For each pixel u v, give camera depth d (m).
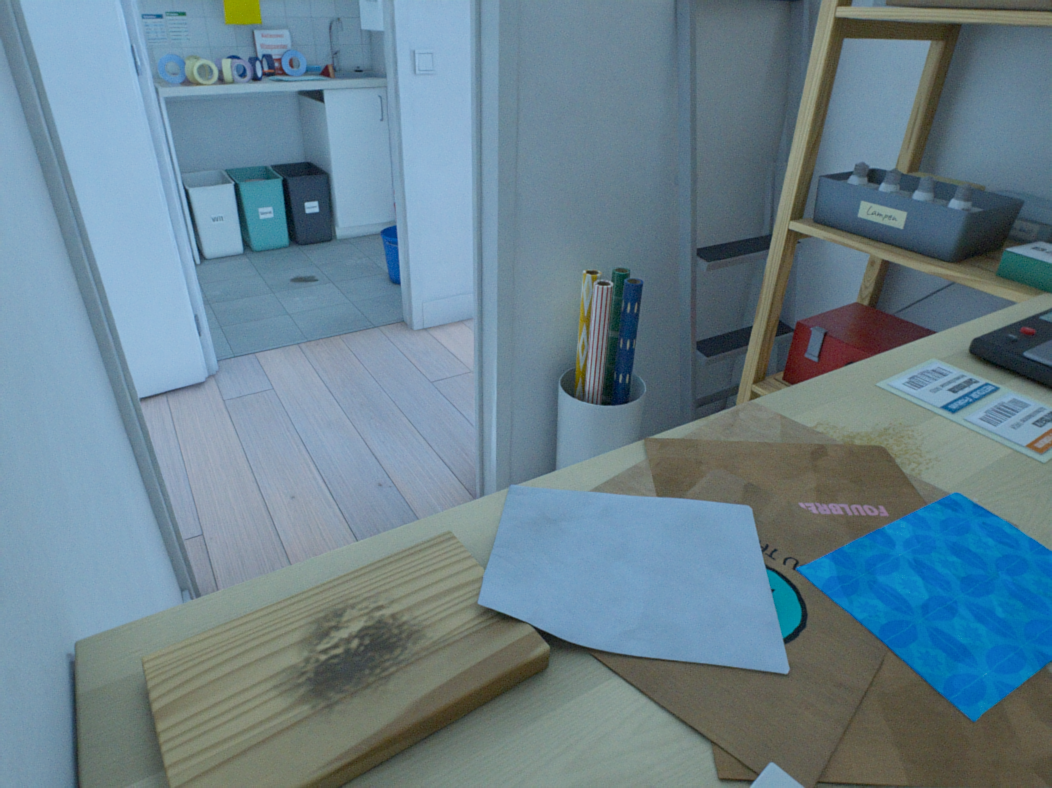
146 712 0.354
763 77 1.652
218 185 3.500
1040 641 0.401
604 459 0.566
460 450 2.123
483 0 1.262
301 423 2.242
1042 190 1.295
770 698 0.364
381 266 3.603
